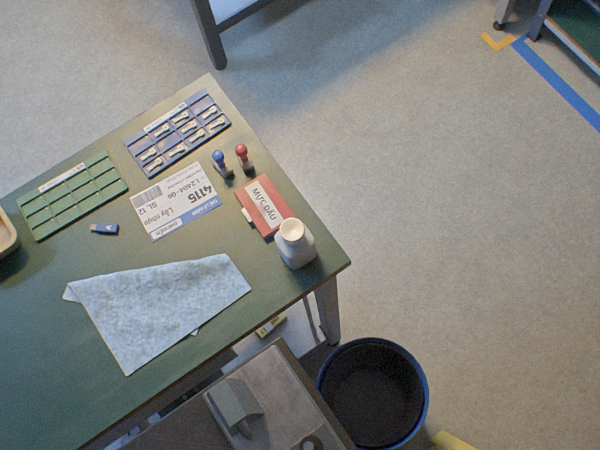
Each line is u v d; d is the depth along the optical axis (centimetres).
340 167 208.3
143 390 107.2
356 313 190.4
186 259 115.2
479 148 207.2
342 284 193.9
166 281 112.1
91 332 111.5
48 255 117.4
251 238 115.8
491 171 204.0
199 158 122.5
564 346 182.5
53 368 109.7
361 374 183.1
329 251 113.8
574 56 217.2
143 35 233.7
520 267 191.8
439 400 179.6
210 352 108.7
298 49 226.5
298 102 218.5
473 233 196.8
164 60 228.9
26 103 226.5
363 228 200.0
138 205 119.6
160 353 109.3
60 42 235.3
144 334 110.2
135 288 112.5
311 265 113.1
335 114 215.7
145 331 110.3
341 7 231.8
